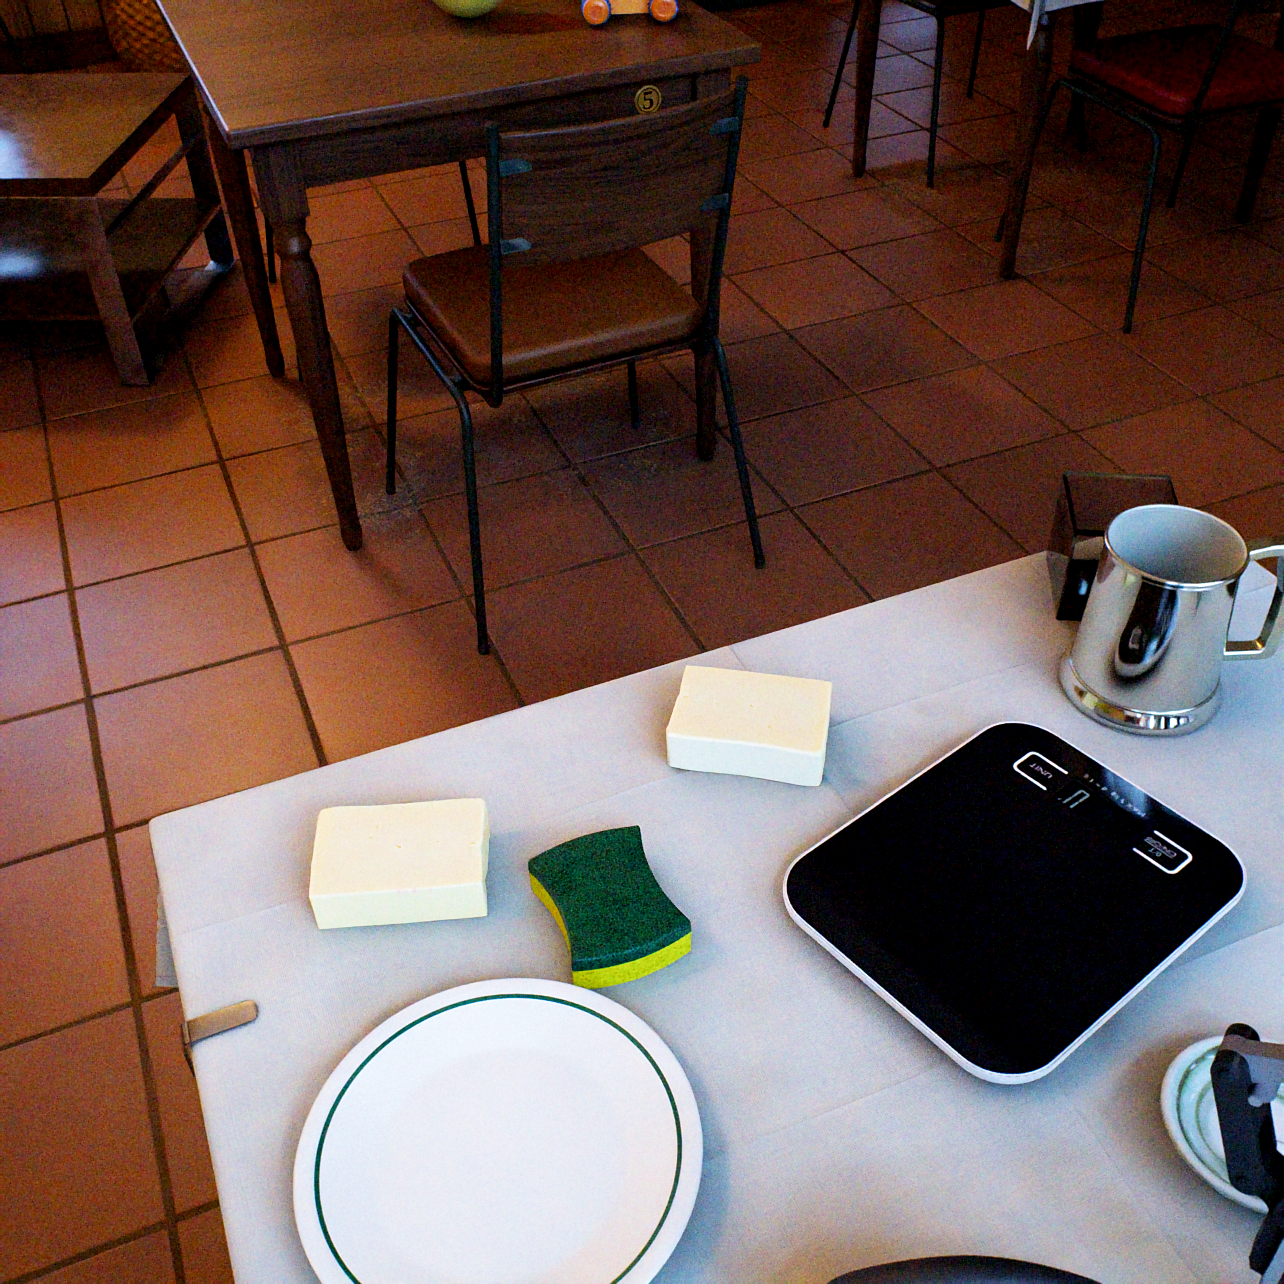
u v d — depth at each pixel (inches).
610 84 78.96
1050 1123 27.23
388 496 98.38
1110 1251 25.24
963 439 102.09
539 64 79.22
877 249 127.92
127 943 68.36
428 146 78.89
